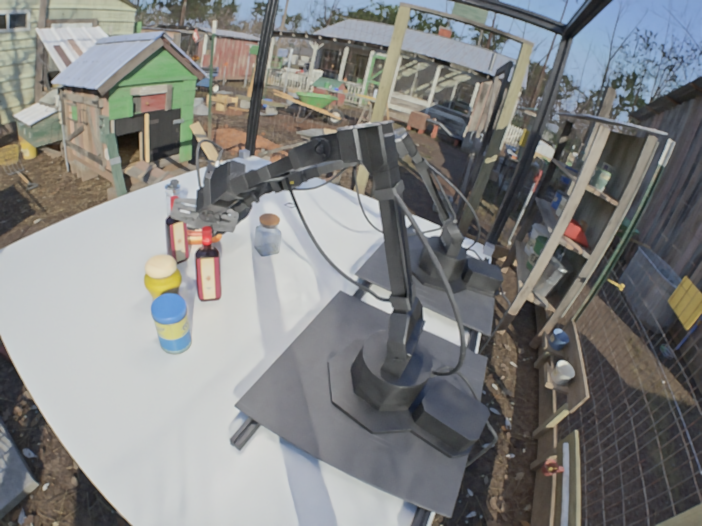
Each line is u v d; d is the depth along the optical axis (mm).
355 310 710
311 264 863
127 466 331
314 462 428
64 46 2270
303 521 344
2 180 2253
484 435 1384
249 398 472
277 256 859
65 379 397
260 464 405
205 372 515
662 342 2424
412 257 939
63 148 2784
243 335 611
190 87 2545
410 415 498
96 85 1678
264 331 633
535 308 2435
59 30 2359
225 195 507
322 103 6312
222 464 387
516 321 2251
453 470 425
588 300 1534
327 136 358
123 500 288
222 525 311
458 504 1059
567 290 1761
